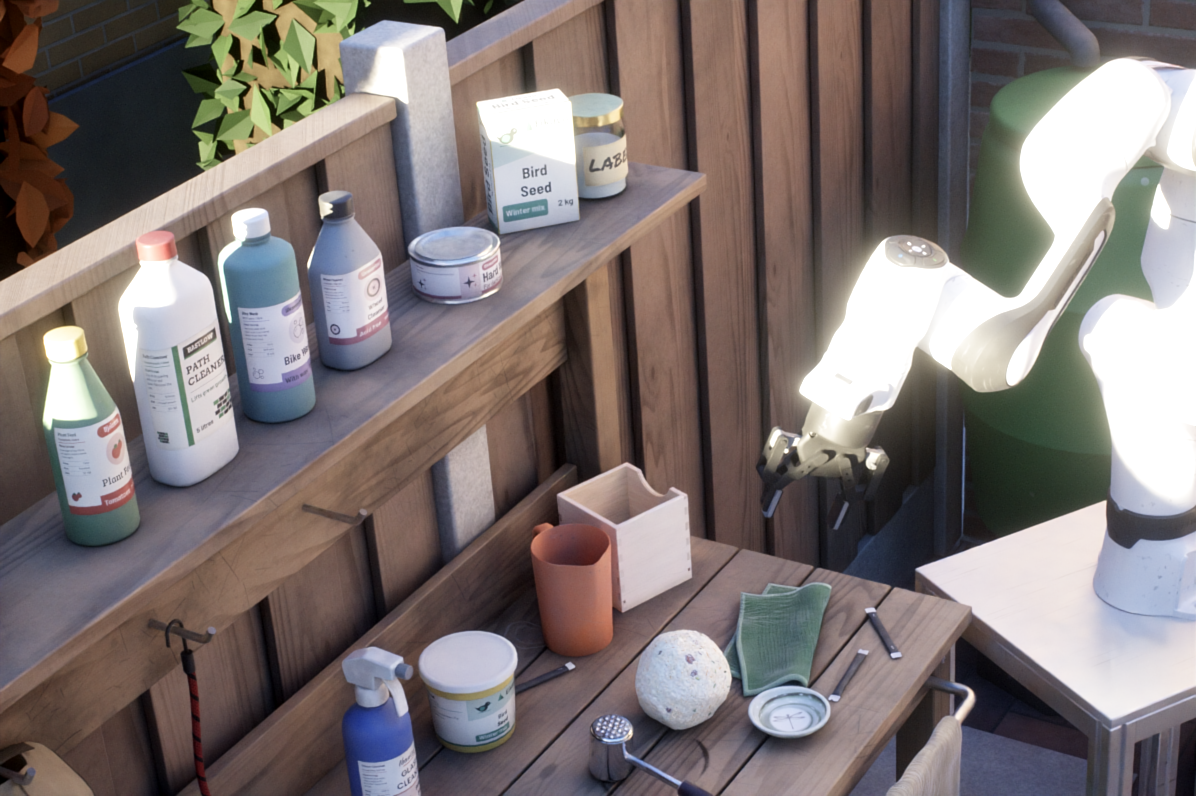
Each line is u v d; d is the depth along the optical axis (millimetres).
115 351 2145
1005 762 3734
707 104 3124
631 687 2644
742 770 2486
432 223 2540
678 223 3157
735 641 2707
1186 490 2695
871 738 2528
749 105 3280
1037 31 3831
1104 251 3391
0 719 2035
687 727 2545
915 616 2741
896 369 2297
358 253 2205
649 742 2544
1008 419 3612
